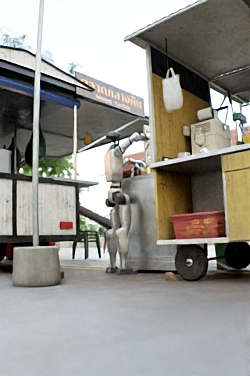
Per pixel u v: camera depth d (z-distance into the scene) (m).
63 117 4.652
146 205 3.059
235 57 2.903
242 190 2.006
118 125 5.125
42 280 2.256
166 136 2.649
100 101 4.098
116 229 3.220
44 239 3.406
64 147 6.243
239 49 2.769
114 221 3.220
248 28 2.445
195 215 2.287
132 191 3.183
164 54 2.782
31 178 3.382
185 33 2.540
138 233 3.097
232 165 2.062
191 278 2.285
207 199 2.709
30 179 3.372
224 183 2.108
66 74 3.717
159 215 2.452
